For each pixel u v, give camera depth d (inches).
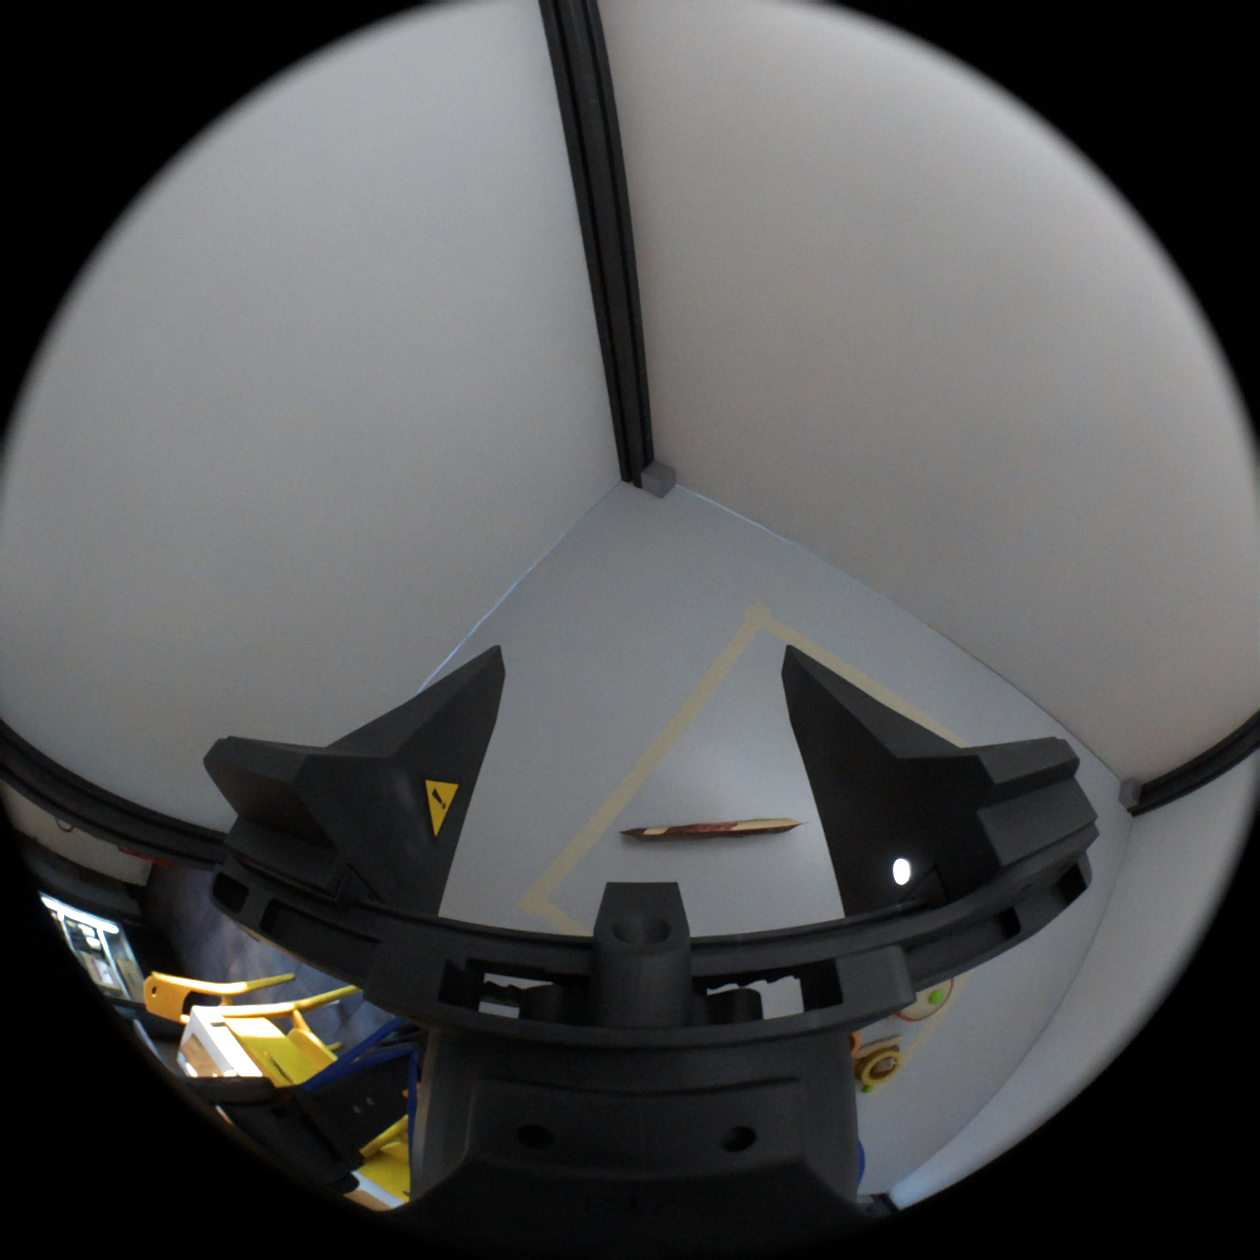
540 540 24.47
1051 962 10.12
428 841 3.34
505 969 2.07
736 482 23.59
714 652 21.70
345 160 5.01
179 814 10.47
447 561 19.48
